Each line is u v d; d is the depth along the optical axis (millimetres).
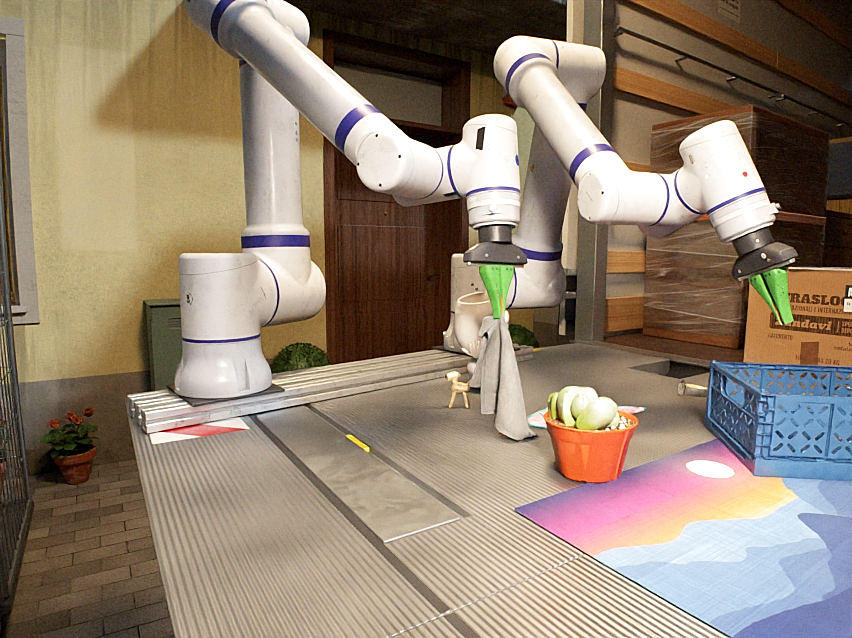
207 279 1017
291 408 1141
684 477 777
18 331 2651
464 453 886
